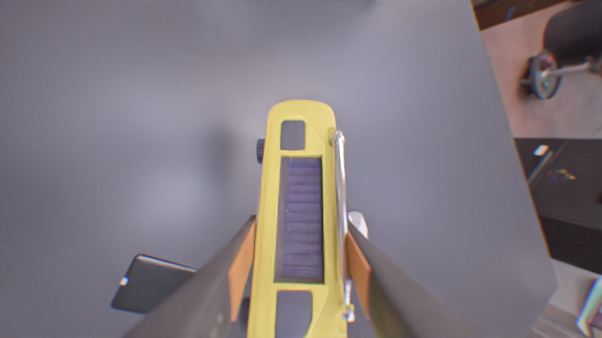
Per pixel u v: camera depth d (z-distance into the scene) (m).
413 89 0.518
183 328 0.066
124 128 0.331
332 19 0.429
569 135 2.402
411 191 0.550
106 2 0.309
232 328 0.423
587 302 1.507
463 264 0.654
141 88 0.333
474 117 0.603
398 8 0.480
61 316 0.328
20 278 0.307
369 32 0.461
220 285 0.087
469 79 0.581
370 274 0.094
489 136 0.635
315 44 0.422
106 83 0.318
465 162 0.610
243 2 0.370
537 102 2.126
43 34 0.290
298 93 0.421
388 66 0.487
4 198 0.293
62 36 0.297
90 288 0.337
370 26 0.460
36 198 0.304
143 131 0.340
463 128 0.593
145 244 0.357
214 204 0.388
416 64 0.514
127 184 0.340
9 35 0.279
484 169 0.642
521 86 2.011
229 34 0.368
